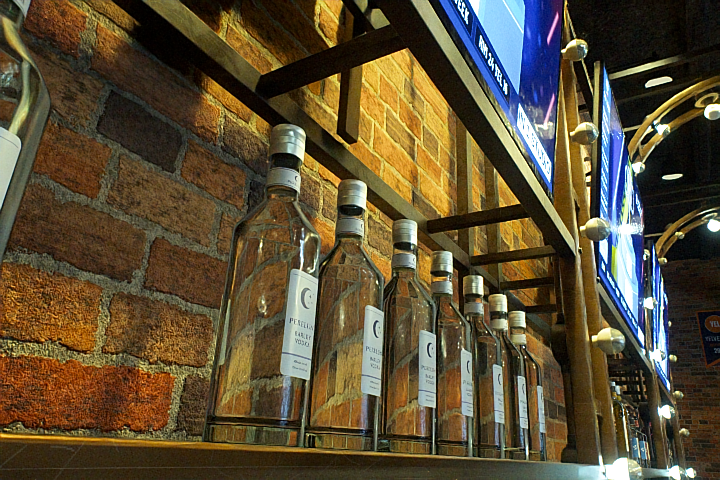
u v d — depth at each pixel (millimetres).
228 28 810
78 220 560
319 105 999
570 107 1659
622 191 2184
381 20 1024
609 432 1311
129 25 653
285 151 493
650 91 3490
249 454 257
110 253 585
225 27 804
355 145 1095
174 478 220
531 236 2333
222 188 747
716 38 4993
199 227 700
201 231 702
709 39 5004
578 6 4716
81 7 601
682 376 9662
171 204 667
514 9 974
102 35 619
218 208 735
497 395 810
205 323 685
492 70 861
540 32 1130
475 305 877
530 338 2061
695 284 10042
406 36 619
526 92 1025
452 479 451
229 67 698
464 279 904
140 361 597
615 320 1785
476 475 498
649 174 7352
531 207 1021
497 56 884
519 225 2179
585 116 4889
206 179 724
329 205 977
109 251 585
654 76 4281
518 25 993
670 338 9956
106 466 196
